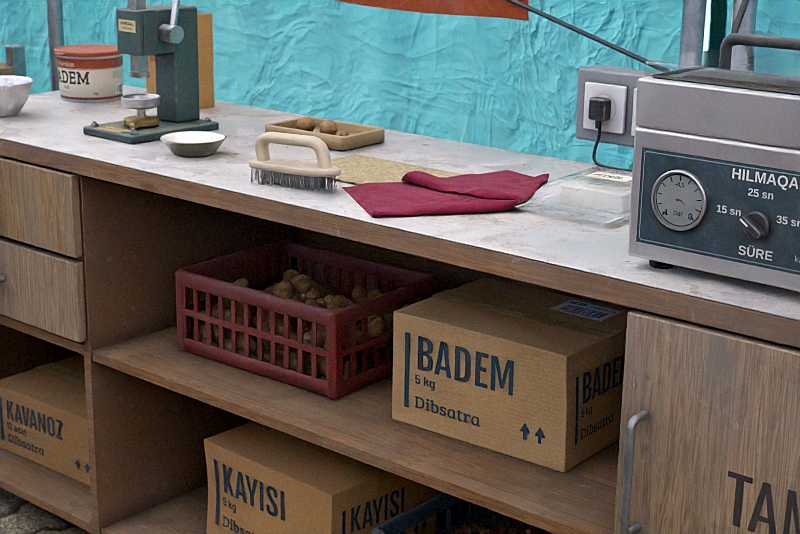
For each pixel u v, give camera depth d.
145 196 2.628
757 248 1.688
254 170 2.368
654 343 1.743
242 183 2.268
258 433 2.662
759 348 1.647
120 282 2.622
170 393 2.776
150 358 2.564
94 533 2.712
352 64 3.174
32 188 2.577
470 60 2.949
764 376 1.651
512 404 2.131
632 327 1.760
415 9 2.927
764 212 1.673
